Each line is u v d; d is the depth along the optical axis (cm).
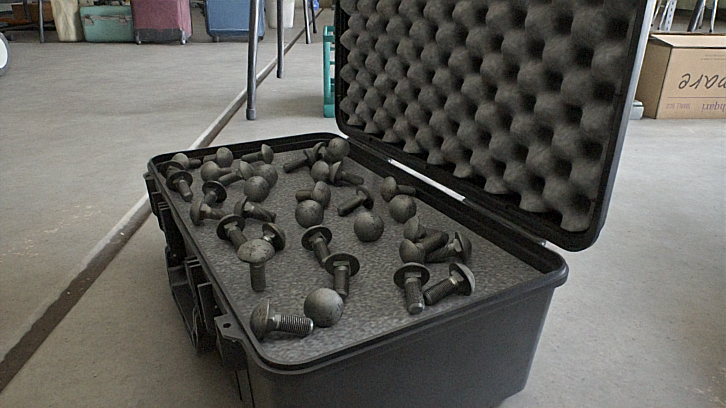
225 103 168.7
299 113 157.2
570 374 54.2
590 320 62.9
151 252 77.2
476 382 45.6
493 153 54.2
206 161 73.7
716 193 101.5
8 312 62.9
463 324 41.0
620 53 40.6
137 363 55.0
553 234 49.3
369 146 76.0
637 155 123.2
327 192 60.5
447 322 38.6
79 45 309.3
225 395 50.9
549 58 45.5
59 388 51.4
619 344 58.7
